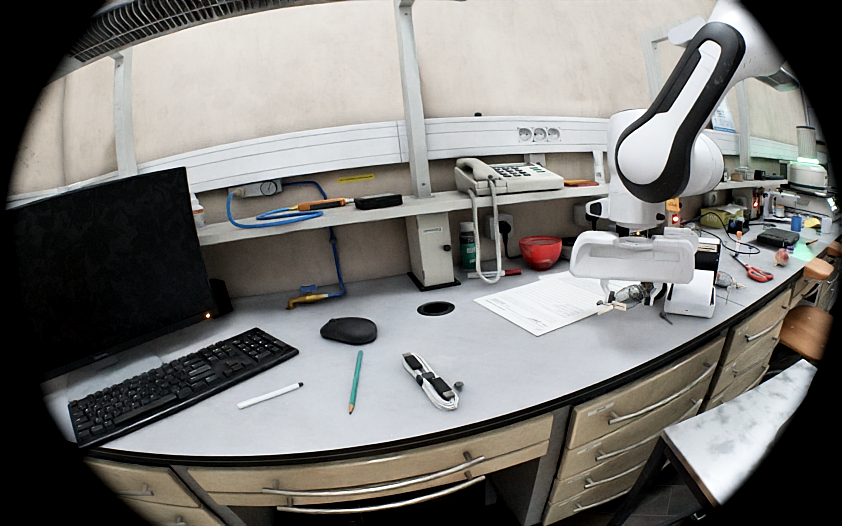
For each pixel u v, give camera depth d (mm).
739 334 568
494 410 409
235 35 737
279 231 686
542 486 539
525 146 939
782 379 369
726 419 351
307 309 795
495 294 782
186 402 415
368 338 613
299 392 475
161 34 434
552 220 1079
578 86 997
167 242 567
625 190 452
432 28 858
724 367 588
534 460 526
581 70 987
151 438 331
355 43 825
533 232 1072
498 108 957
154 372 468
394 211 731
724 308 537
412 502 386
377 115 889
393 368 533
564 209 1081
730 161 1268
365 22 813
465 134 894
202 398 437
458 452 425
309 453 350
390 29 834
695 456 309
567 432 498
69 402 347
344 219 711
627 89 1042
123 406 365
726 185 981
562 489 530
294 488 383
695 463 297
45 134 555
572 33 949
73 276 410
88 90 640
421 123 791
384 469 405
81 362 408
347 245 951
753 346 621
